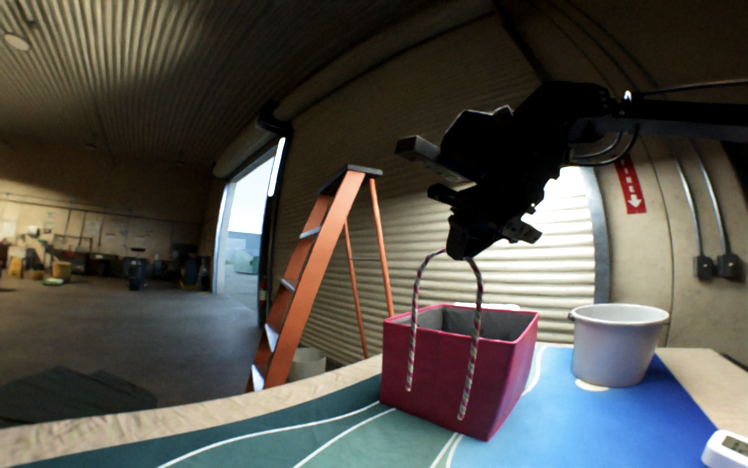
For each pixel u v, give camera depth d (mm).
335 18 2095
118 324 1947
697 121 94
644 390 283
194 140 5429
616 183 858
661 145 682
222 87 3425
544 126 170
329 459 233
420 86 1745
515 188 189
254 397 416
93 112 3132
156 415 254
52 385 585
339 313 1942
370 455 249
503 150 218
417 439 294
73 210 4519
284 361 725
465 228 201
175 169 7128
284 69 3182
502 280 1150
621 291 781
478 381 319
